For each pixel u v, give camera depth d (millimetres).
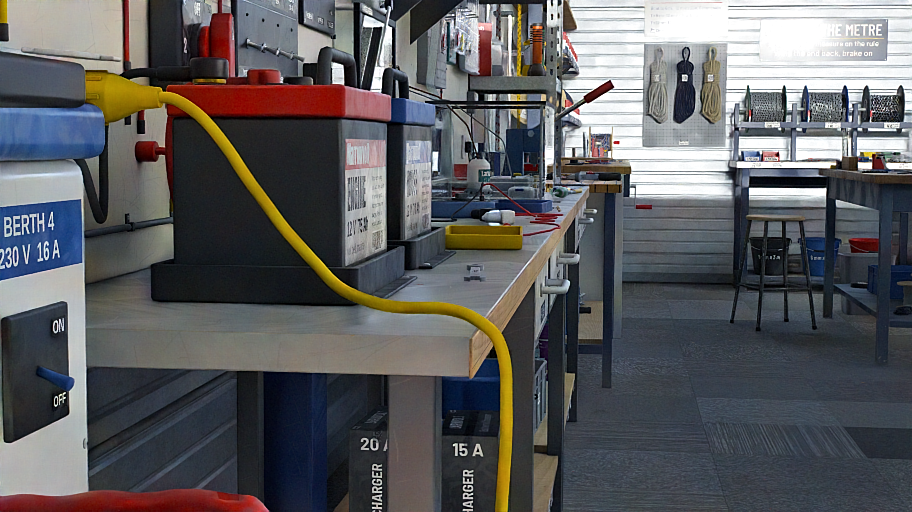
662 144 9960
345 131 1278
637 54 9964
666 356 6512
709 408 5231
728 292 9363
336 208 1267
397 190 1623
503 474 1113
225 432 3023
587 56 10006
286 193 1272
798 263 9692
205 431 2876
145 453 2512
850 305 8130
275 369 1085
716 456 4424
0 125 715
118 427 2374
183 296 1274
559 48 5456
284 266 1264
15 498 531
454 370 1067
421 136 1764
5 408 743
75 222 840
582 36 9999
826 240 7956
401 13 3152
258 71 1476
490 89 5500
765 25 9825
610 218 5596
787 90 9861
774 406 5278
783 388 5671
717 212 9979
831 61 9793
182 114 1274
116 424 2364
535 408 3917
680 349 6738
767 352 6656
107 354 1101
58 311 803
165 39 1592
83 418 858
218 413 2968
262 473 2455
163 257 1664
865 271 8092
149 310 1219
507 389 1105
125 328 1100
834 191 7704
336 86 1254
